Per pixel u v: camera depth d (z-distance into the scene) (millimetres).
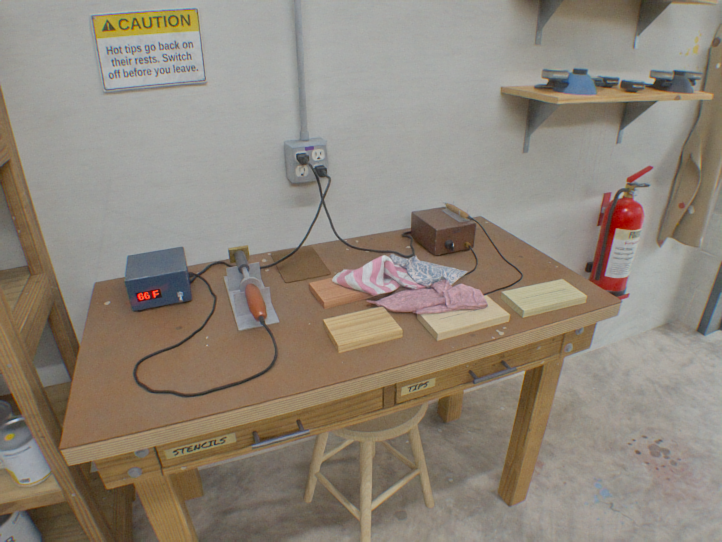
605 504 1445
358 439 1134
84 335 988
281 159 1258
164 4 1003
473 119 1418
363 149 1331
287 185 1295
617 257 1720
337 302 1084
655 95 1320
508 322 1015
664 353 2137
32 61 950
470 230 1308
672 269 2166
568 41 1421
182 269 1067
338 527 1417
